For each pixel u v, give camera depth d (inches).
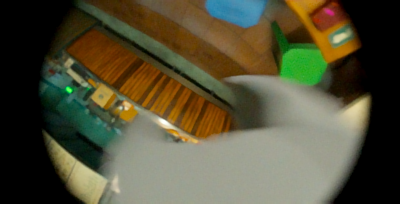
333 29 4.90
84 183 30.01
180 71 69.37
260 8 14.08
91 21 44.23
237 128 4.22
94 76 39.59
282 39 20.60
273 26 25.75
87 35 41.82
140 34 52.25
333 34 5.16
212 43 43.21
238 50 41.16
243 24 17.84
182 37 45.84
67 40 34.18
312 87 37.11
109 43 47.95
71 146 92.98
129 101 45.22
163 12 37.04
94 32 44.43
